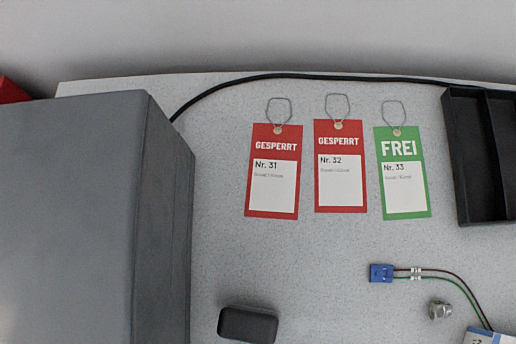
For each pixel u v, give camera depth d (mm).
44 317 237
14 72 542
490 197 417
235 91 491
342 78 478
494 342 312
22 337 232
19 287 245
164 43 485
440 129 453
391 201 430
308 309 401
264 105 481
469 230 410
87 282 243
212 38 475
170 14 425
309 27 444
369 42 464
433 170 437
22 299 242
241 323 333
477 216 411
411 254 409
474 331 354
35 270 248
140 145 276
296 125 469
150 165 297
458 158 414
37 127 286
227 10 418
